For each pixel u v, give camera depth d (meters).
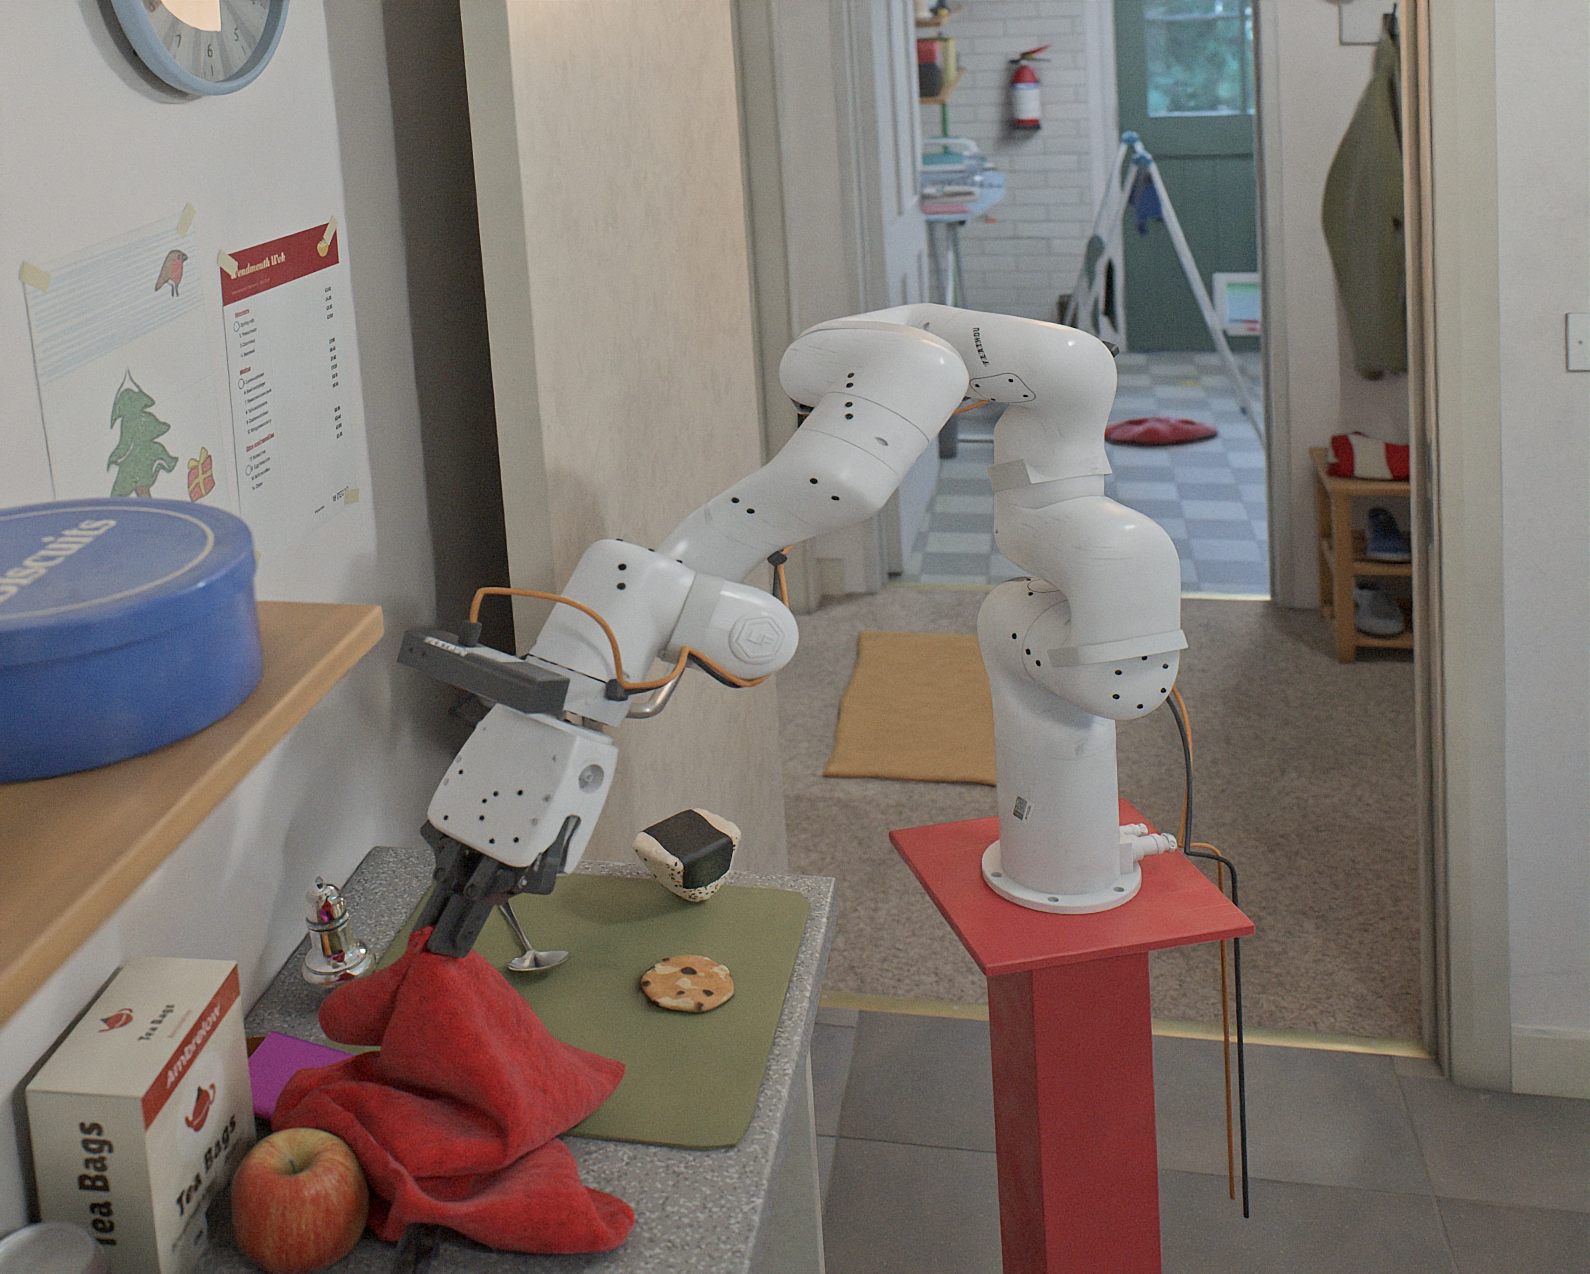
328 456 1.421
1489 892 2.165
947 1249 1.970
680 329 1.918
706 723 1.960
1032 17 6.114
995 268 6.256
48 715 0.740
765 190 3.771
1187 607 3.829
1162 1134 2.144
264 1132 1.109
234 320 1.271
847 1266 1.952
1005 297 6.262
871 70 3.959
